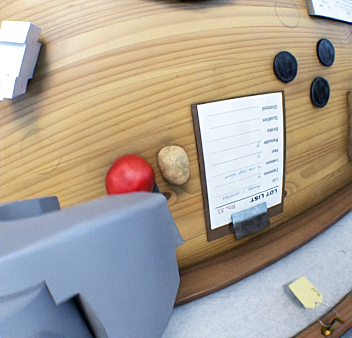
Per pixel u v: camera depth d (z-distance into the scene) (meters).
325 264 0.348
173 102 0.314
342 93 0.398
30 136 0.273
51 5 0.222
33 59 0.229
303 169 0.426
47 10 0.223
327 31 0.340
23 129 0.267
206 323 0.320
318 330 0.227
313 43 0.341
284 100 0.357
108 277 0.077
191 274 0.401
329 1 0.298
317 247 0.391
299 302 0.301
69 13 0.234
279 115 0.363
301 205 0.460
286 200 0.439
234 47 0.309
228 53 0.310
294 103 0.369
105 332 0.073
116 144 0.312
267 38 0.317
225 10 0.286
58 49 0.248
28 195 0.297
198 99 0.322
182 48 0.292
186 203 0.373
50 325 0.053
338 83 0.386
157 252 0.107
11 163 0.275
